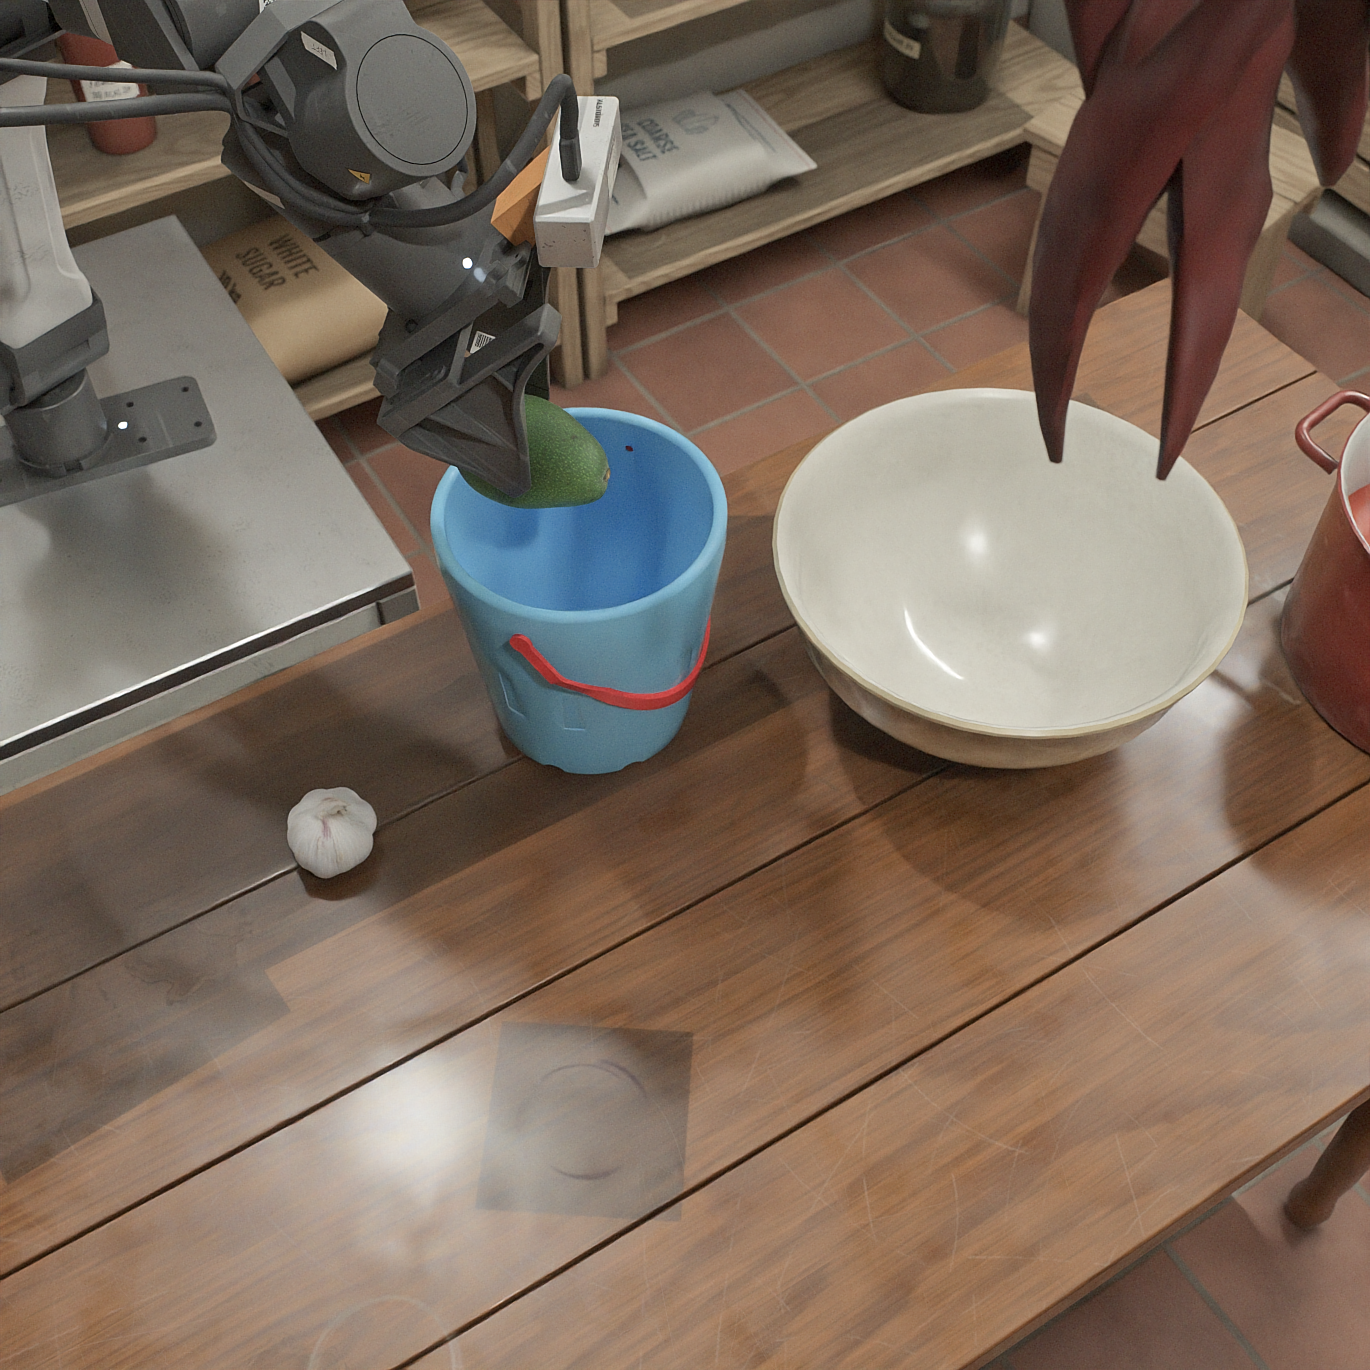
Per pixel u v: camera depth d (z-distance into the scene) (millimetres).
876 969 897
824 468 970
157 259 1296
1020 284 2483
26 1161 831
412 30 627
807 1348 774
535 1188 822
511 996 888
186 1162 831
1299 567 1024
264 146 649
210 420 1167
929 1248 803
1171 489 965
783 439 2277
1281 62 371
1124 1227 809
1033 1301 787
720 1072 860
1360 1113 1412
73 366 1062
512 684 908
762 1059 865
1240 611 887
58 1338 778
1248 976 894
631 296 2469
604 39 1962
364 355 2177
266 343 2071
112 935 912
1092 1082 856
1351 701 969
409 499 2208
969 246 2541
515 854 943
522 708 926
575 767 969
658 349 2394
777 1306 786
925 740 879
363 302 2109
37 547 1105
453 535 914
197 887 930
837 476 985
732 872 935
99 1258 801
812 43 2612
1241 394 1181
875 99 2542
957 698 1000
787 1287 791
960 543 1036
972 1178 824
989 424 1007
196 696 1068
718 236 2332
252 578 1088
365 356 2176
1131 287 2478
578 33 1936
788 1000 886
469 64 1919
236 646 1054
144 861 941
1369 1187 1620
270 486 1140
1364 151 2389
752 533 1098
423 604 2093
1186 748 988
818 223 2577
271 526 1117
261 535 1112
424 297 723
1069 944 906
